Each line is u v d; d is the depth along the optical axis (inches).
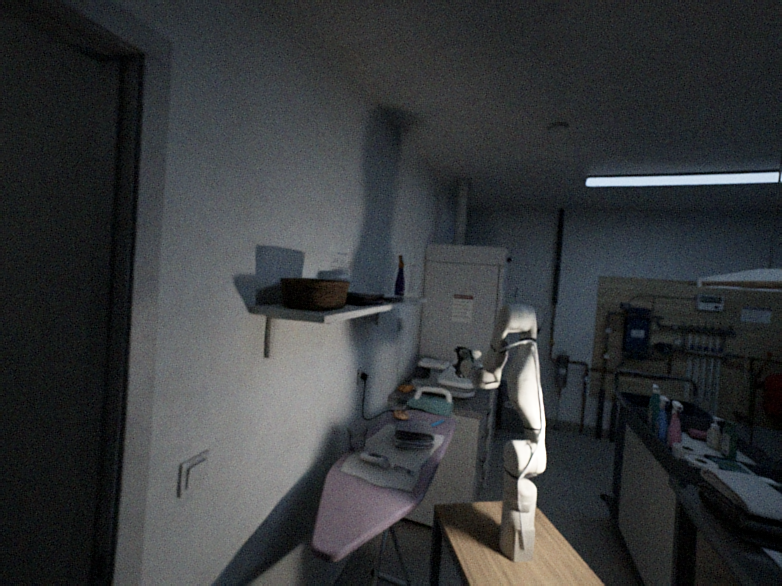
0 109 40.09
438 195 125.31
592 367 154.88
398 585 73.40
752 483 50.81
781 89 56.90
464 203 120.13
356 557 77.78
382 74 60.05
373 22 47.52
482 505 49.95
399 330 94.05
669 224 145.71
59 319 36.55
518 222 166.41
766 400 130.00
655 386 82.41
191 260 33.88
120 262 28.63
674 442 71.00
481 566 39.37
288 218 47.40
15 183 39.22
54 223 36.87
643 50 49.47
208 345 36.52
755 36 46.12
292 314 39.61
